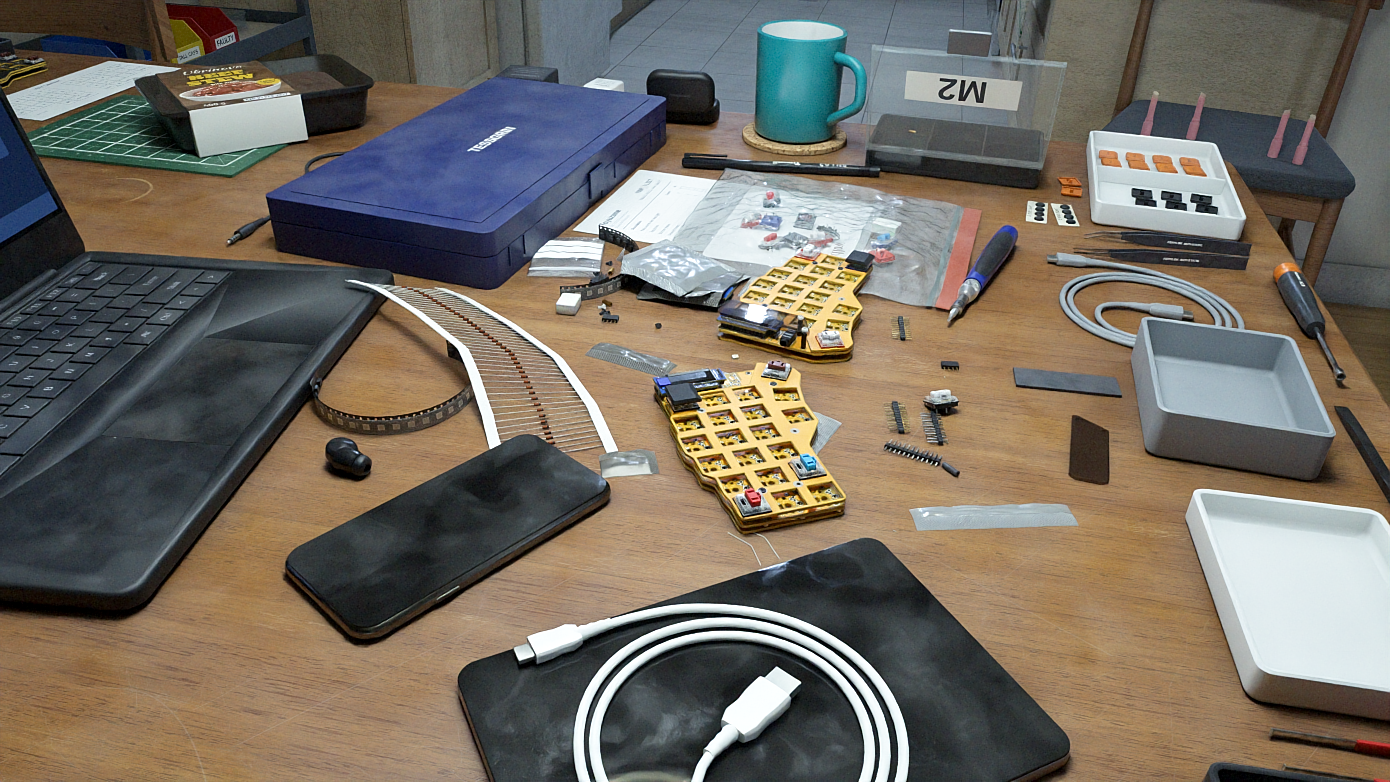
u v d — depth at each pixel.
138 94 1.062
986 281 0.709
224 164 0.887
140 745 0.379
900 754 0.369
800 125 0.939
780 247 0.768
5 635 0.424
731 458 0.523
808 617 0.431
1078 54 2.298
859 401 0.589
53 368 0.578
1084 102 2.347
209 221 0.789
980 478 0.529
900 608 0.437
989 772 0.367
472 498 0.493
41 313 0.632
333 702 0.398
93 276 0.677
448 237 0.687
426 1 2.696
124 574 0.436
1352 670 0.417
